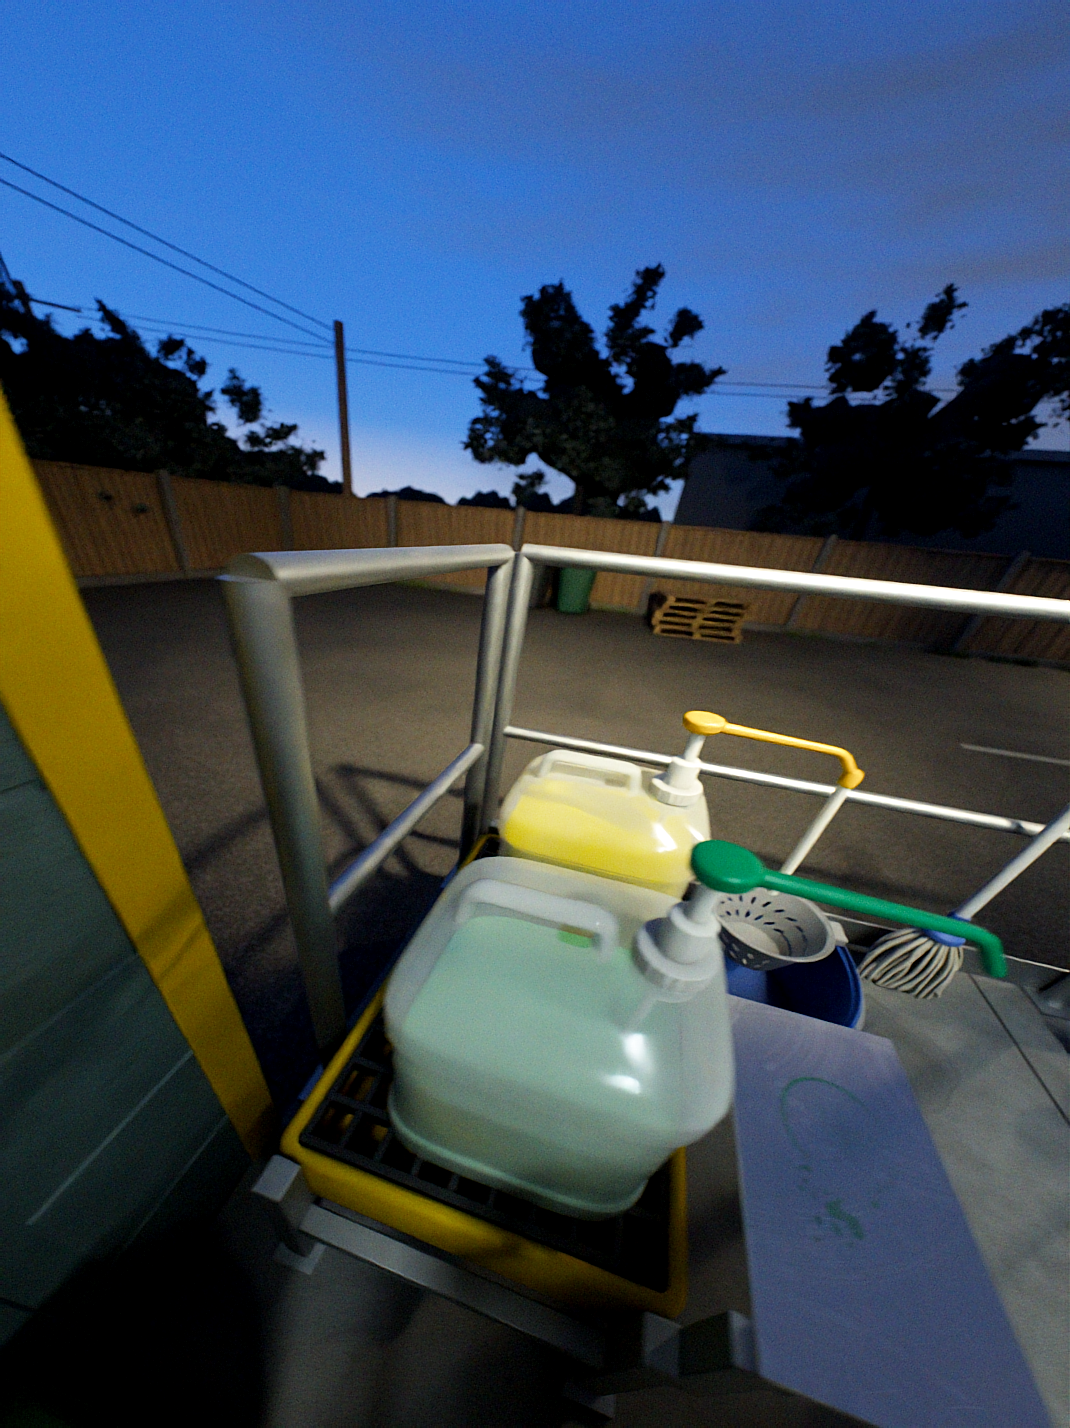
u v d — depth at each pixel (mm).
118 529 6559
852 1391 312
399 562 453
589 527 7862
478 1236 450
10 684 251
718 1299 596
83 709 288
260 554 316
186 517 7413
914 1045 931
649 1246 503
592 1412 512
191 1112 512
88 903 332
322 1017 622
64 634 267
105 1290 465
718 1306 590
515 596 886
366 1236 515
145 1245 504
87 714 291
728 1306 591
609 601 8395
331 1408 500
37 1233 374
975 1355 331
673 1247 454
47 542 248
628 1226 534
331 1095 547
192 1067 491
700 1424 511
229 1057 544
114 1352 508
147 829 355
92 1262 441
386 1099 628
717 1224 661
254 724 365
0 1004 296
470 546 633
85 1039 361
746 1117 456
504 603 807
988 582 6810
